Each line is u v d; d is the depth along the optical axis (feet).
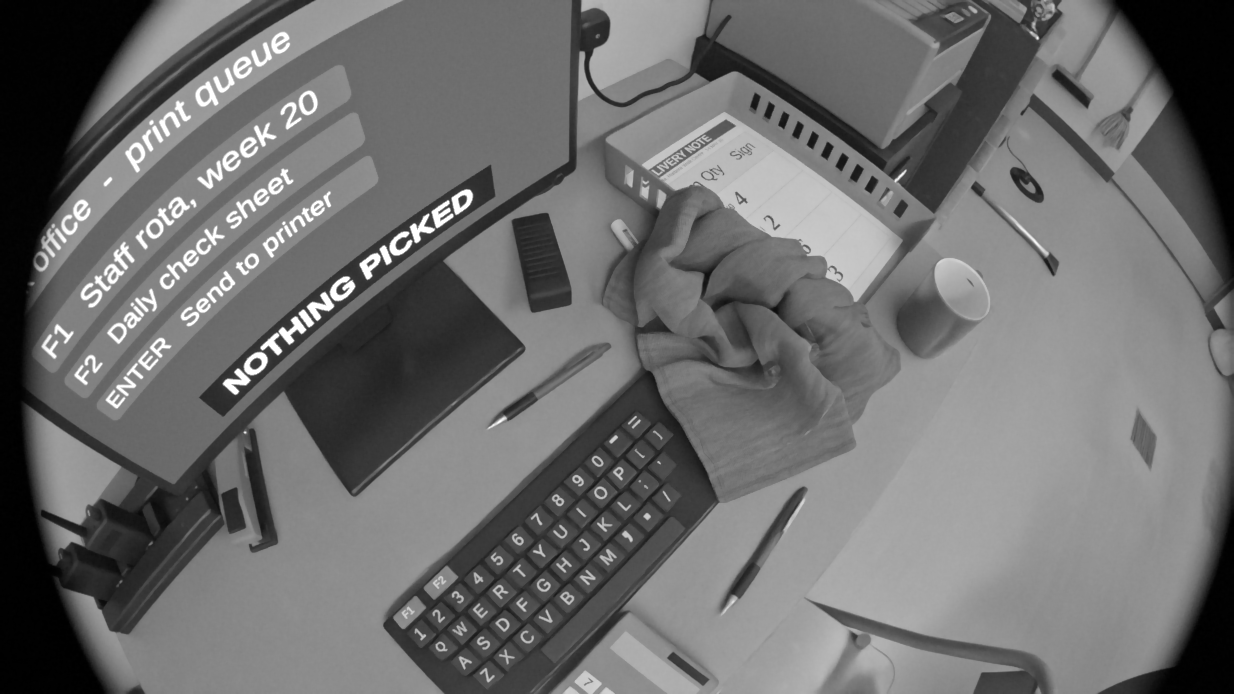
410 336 1.734
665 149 2.200
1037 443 4.551
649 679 1.365
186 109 0.608
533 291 1.767
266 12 0.608
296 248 1.074
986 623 3.794
